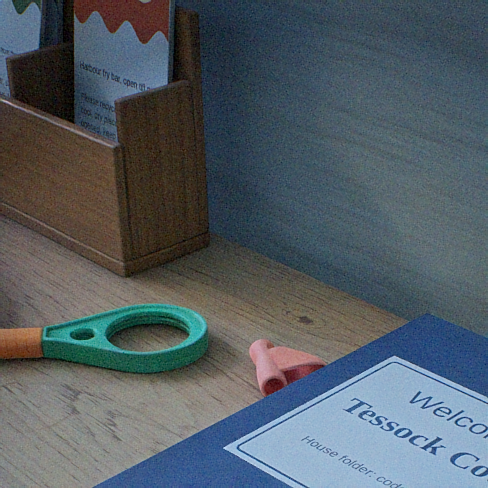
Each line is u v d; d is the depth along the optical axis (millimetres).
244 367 714
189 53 777
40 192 844
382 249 789
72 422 667
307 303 779
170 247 825
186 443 591
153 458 581
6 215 889
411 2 699
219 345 736
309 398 624
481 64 680
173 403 683
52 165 820
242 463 577
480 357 657
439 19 689
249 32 803
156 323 753
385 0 712
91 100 849
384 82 735
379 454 582
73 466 634
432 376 640
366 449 586
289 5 768
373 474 569
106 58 825
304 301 781
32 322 761
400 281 788
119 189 778
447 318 770
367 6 723
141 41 795
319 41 761
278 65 795
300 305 777
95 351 710
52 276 812
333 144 785
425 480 565
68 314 769
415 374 642
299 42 774
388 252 786
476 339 672
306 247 841
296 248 849
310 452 584
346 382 636
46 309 774
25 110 820
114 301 783
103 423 667
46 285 801
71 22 855
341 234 811
